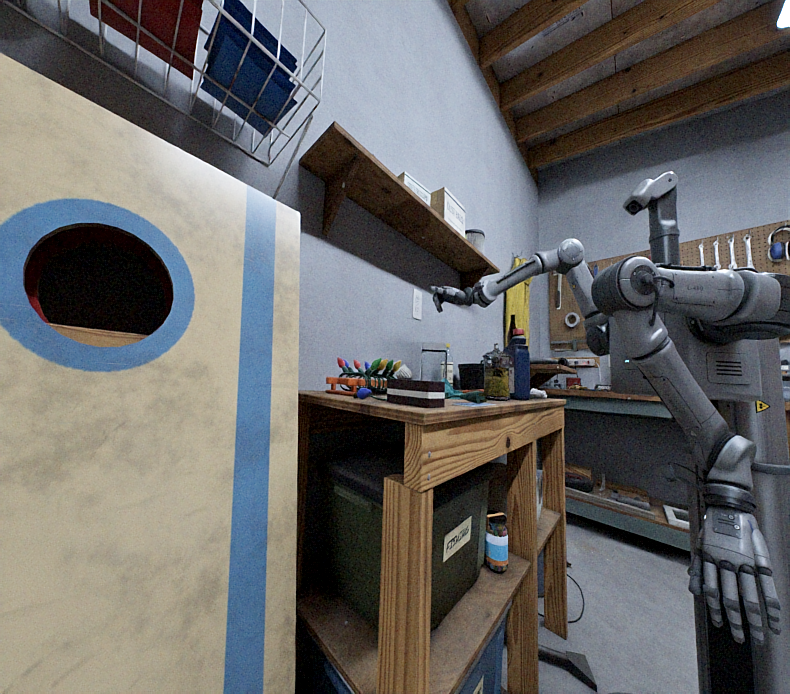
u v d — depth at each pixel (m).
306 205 0.866
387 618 0.459
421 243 1.288
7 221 0.331
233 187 0.543
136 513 0.378
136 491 0.381
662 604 1.411
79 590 0.332
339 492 0.662
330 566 0.721
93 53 0.528
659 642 1.194
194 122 0.648
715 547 0.486
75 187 0.379
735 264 2.028
